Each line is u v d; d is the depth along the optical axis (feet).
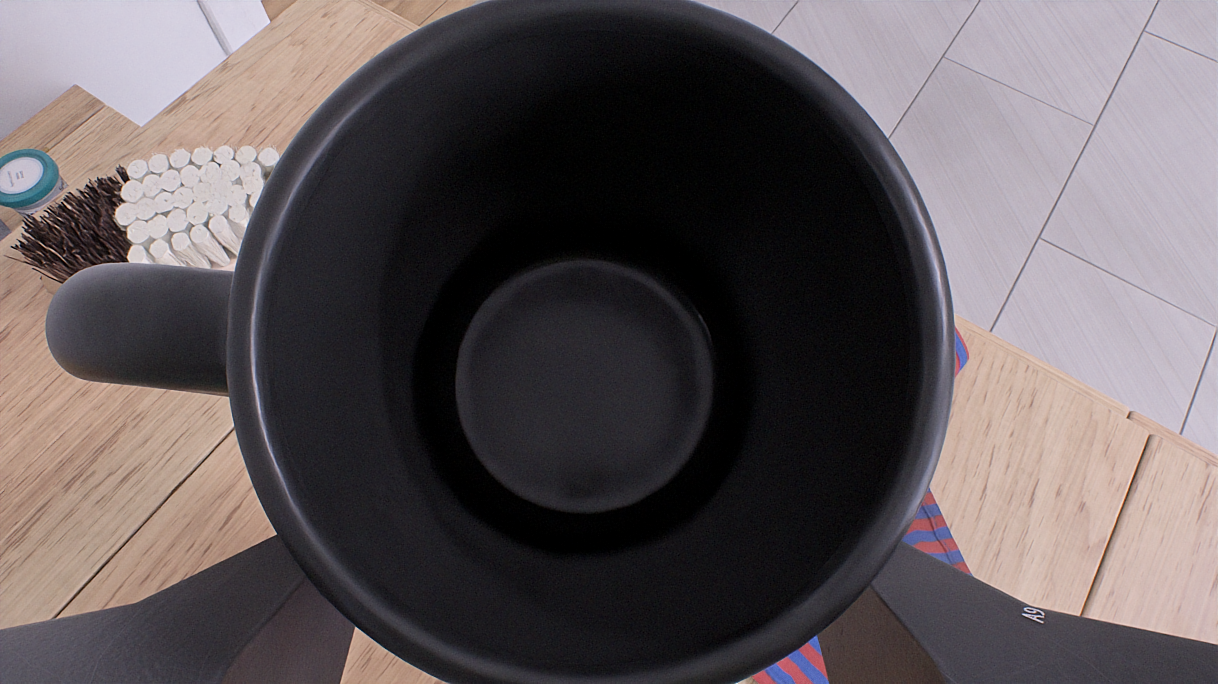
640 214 0.518
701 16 0.277
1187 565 1.027
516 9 0.276
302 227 0.282
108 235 1.083
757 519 0.378
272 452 0.259
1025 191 4.355
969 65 4.789
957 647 0.257
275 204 0.266
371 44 1.438
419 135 0.323
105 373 0.299
